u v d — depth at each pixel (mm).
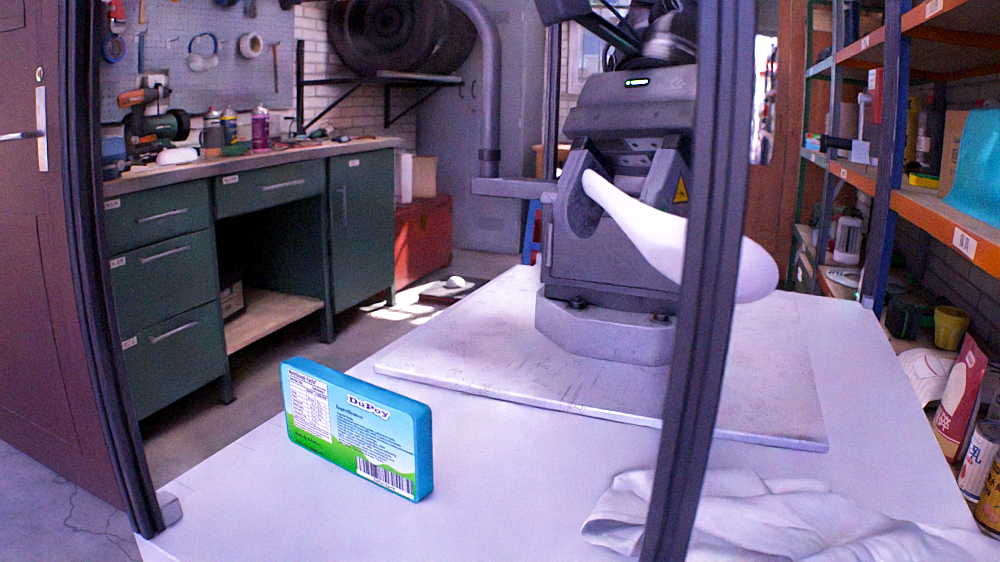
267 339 2701
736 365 678
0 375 1508
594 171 398
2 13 1117
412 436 430
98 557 1230
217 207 1926
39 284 1286
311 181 2396
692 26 394
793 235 3040
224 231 2713
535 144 4389
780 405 581
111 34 1914
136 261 1621
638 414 568
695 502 230
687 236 208
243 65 2662
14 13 1102
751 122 190
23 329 1375
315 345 2661
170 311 1775
